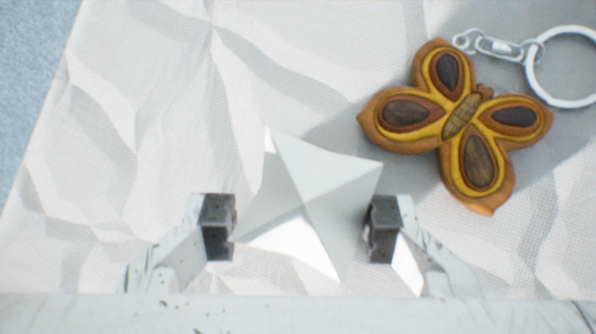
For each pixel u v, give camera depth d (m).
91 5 0.192
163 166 0.183
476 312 0.101
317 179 0.142
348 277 0.169
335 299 0.105
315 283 0.171
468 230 0.163
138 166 0.185
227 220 0.136
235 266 0.176
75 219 0.188
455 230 0.164
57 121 0.192
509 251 0.161
